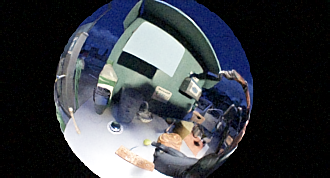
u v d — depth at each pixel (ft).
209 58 1.201
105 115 0.796
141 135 0.845
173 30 1.085
